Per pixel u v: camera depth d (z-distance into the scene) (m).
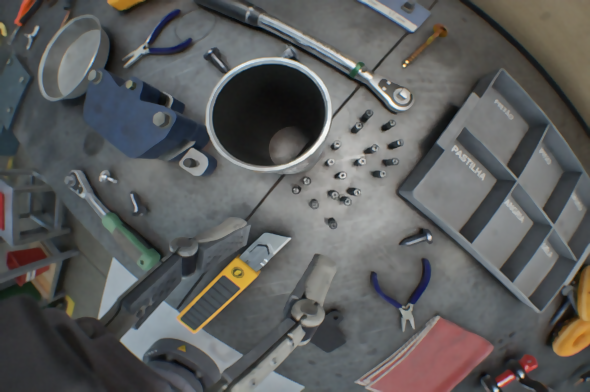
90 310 1.353
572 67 0.174
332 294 0.264
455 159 0.235
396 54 0.231
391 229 0.252
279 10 0.232
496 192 0.223
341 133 0.244
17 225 0.838
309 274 0.094
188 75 0.247
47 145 0.270
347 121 0.243
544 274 0.240
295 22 0.233
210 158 0.240
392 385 0.267
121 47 0.247
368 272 0.258
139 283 0.063
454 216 0.242
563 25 0.141
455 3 0.215
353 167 0.247
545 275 0.239
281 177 0.256
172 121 0.175
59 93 0.241
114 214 0.261
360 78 0.224
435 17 0.220
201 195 0.260
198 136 0.226
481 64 0.223
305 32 0.215
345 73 0.237
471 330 0.259
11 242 0.810
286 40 0.236
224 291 0.244
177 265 0.079
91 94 0.177
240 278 0.241
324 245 0.258
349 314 0.265
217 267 0.269
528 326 0.254
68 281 1.342
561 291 0.245
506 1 0.174
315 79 0.097
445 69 0.228
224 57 0.242
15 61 0.250
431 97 0.233
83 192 0.254
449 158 0.236
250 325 0.275
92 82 0.176
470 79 0.227
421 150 0.241
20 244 0.866
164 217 0.266
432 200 0.242
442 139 0.200
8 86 0.256
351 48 0.233
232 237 0.107
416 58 0.229
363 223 0.253
